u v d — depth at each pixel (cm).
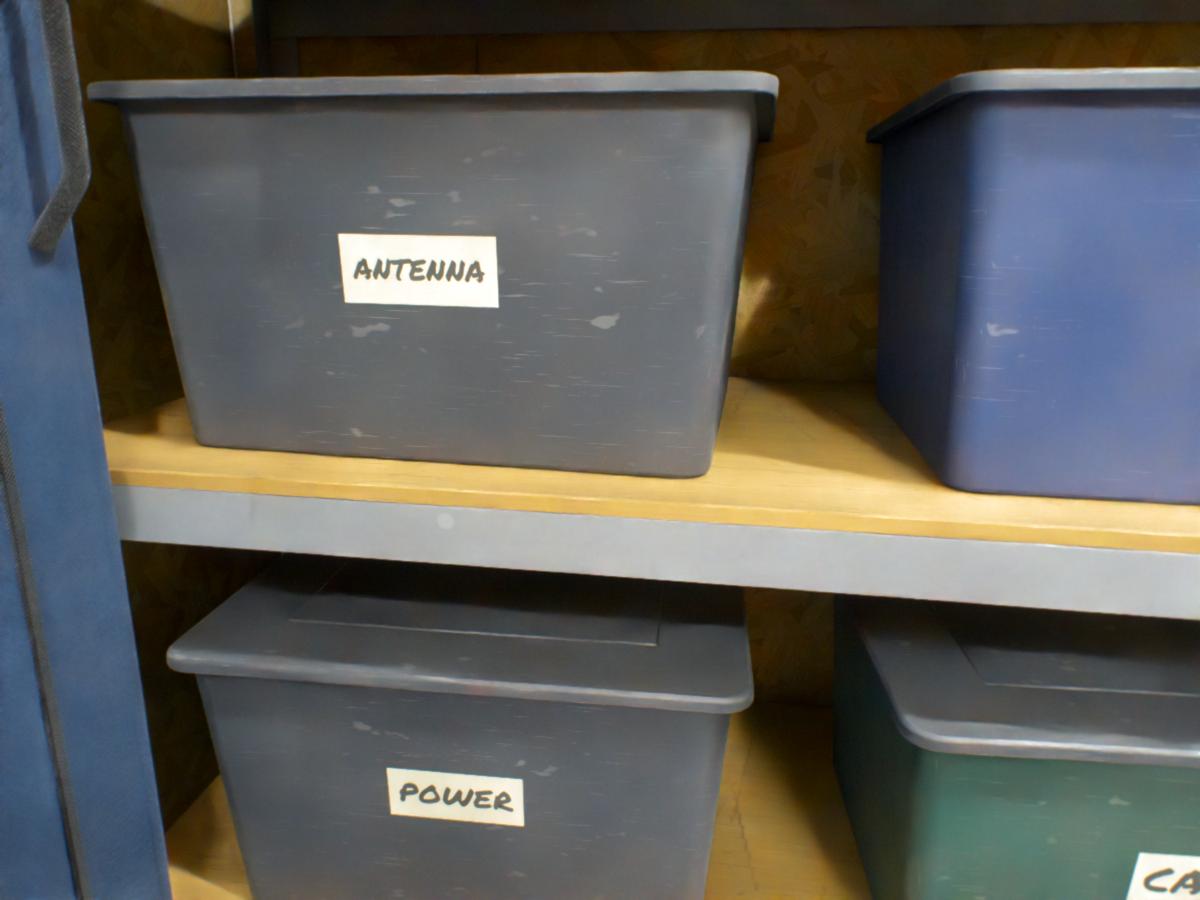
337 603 80.0
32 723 52.4
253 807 76.3
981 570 55.7
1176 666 70.6
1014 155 53.0
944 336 60.9
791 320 101.8
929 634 75.9
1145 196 52.6
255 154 60.7
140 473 63.5
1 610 49.6
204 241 63.7
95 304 82.9
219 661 69.9
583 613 78.6
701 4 93.3
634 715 68.2
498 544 60.5
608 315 59.8
